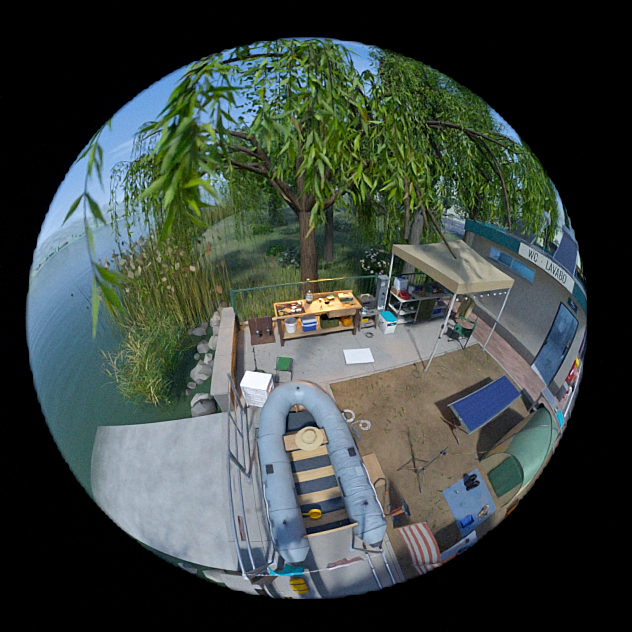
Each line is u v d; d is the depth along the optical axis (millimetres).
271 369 4430
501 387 3078
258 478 2587
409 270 7448
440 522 1715
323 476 2375
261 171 4689
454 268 3425
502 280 3337
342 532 1899
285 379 4208
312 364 4541
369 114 1371
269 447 2414
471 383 3788
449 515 1763
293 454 2652
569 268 2359
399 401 3661
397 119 1088
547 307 3200
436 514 1855
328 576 1278
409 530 1501
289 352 4854
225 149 629
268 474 2128
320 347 4978
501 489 1618
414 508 2037
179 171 419
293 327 4975
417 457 2719
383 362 4518
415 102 1974
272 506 1803
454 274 3293
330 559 1546
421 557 1065
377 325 5633
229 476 1789
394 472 2577
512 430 2260
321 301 5051
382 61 1530
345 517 1884
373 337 5228
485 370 4026
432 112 3918
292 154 824
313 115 720
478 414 2733
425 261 3867
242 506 1827
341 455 2324
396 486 2385
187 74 232
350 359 4535
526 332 4011
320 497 2132
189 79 273
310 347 4984
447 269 3476
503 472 1747
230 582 801
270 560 1517
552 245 6373
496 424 2851
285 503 1824
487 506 1568
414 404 3570
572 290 1970
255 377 3421
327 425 2715
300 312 4674
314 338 5247
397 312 5405
